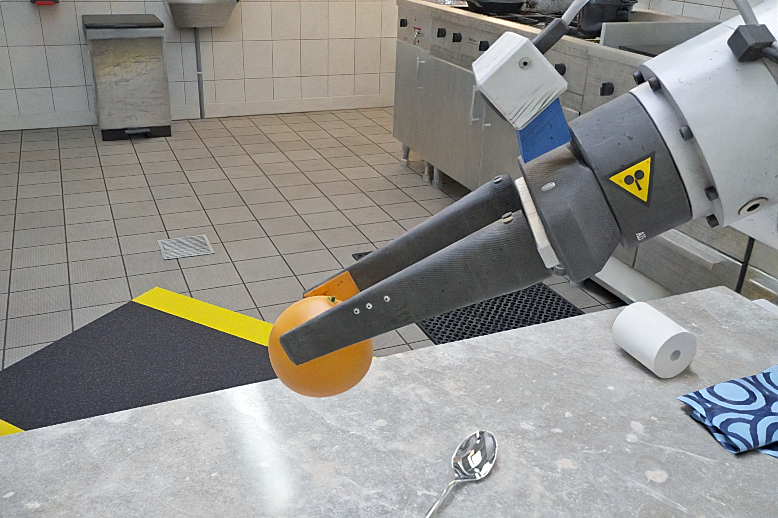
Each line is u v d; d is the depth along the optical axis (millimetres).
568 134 306
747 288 1992
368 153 4293
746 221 404
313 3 4879
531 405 833
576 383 877
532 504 690
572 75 2562
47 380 2091
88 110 4578
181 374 2144
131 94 4241
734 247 2004
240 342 2318
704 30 2598
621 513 684
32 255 2859
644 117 292
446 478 718
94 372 2136
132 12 4458
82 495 678
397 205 3523
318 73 5090
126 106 4256
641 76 317
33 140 4267
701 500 704
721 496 710
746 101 272
